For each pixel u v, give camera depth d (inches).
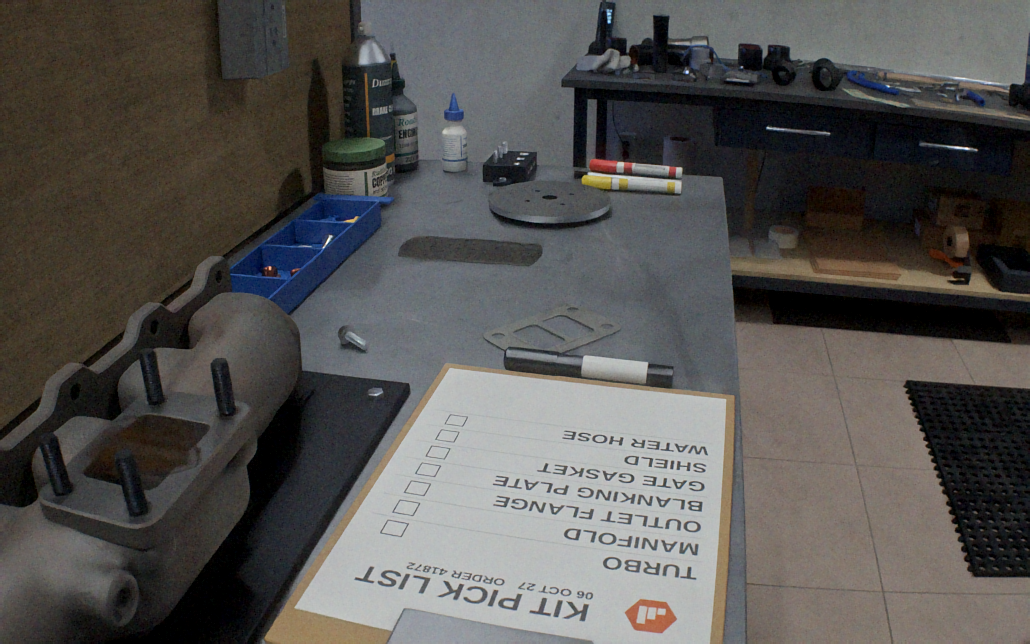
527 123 139.47
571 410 24.31
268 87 38.78
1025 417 87.41
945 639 58.78
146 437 15.54
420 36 137.57
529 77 136.41
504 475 21.45
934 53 119.61
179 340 22.51
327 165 41.03
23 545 13.03
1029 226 112.67
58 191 25.07
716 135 104.33
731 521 19.78
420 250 36.57
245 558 18.15
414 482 21.18
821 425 89.49
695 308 31.09
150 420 16.48
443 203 42.84
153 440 16.63
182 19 30.94
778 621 62.96
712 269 34.59
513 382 25.83
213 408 16.65
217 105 34.46
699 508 20.00
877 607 63.23
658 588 17.48
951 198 114.64
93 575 12.87
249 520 19.42
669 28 128.41
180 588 14.70
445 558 18.52
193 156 33.08
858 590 65.44
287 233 36.52
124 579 13.07
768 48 116.03
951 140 96.49
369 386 25.38
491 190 44.83
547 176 47.26
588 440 22.88
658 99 103.49
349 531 19.35
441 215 41.09
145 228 30.25
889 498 76.69
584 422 23.72
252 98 37.39
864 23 120.76
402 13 136.67
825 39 123.28
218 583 17.33
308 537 18.92
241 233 37.72
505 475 21.45
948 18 116.89
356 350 28.23
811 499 77.48
